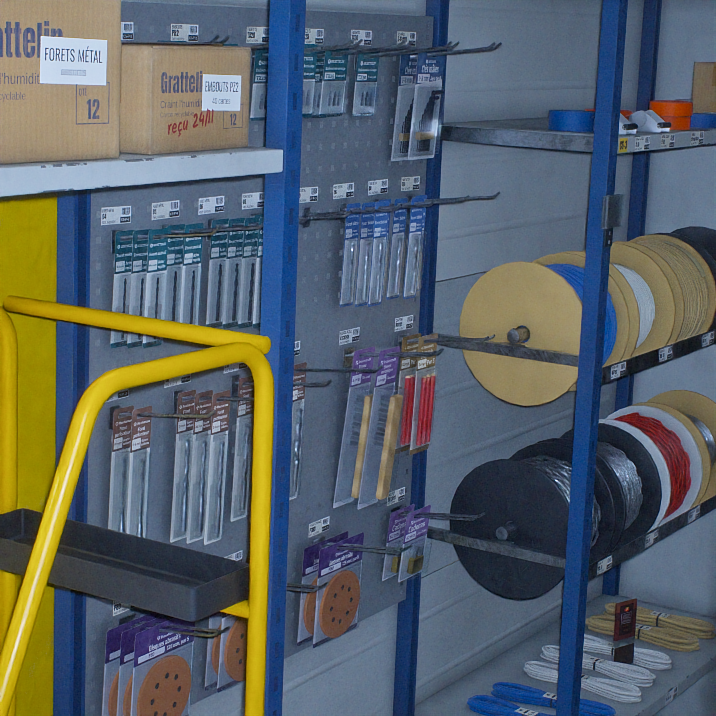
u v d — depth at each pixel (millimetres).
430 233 3293
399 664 3464
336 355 3124
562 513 3302
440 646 3623
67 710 2582
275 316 2270
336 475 3141
